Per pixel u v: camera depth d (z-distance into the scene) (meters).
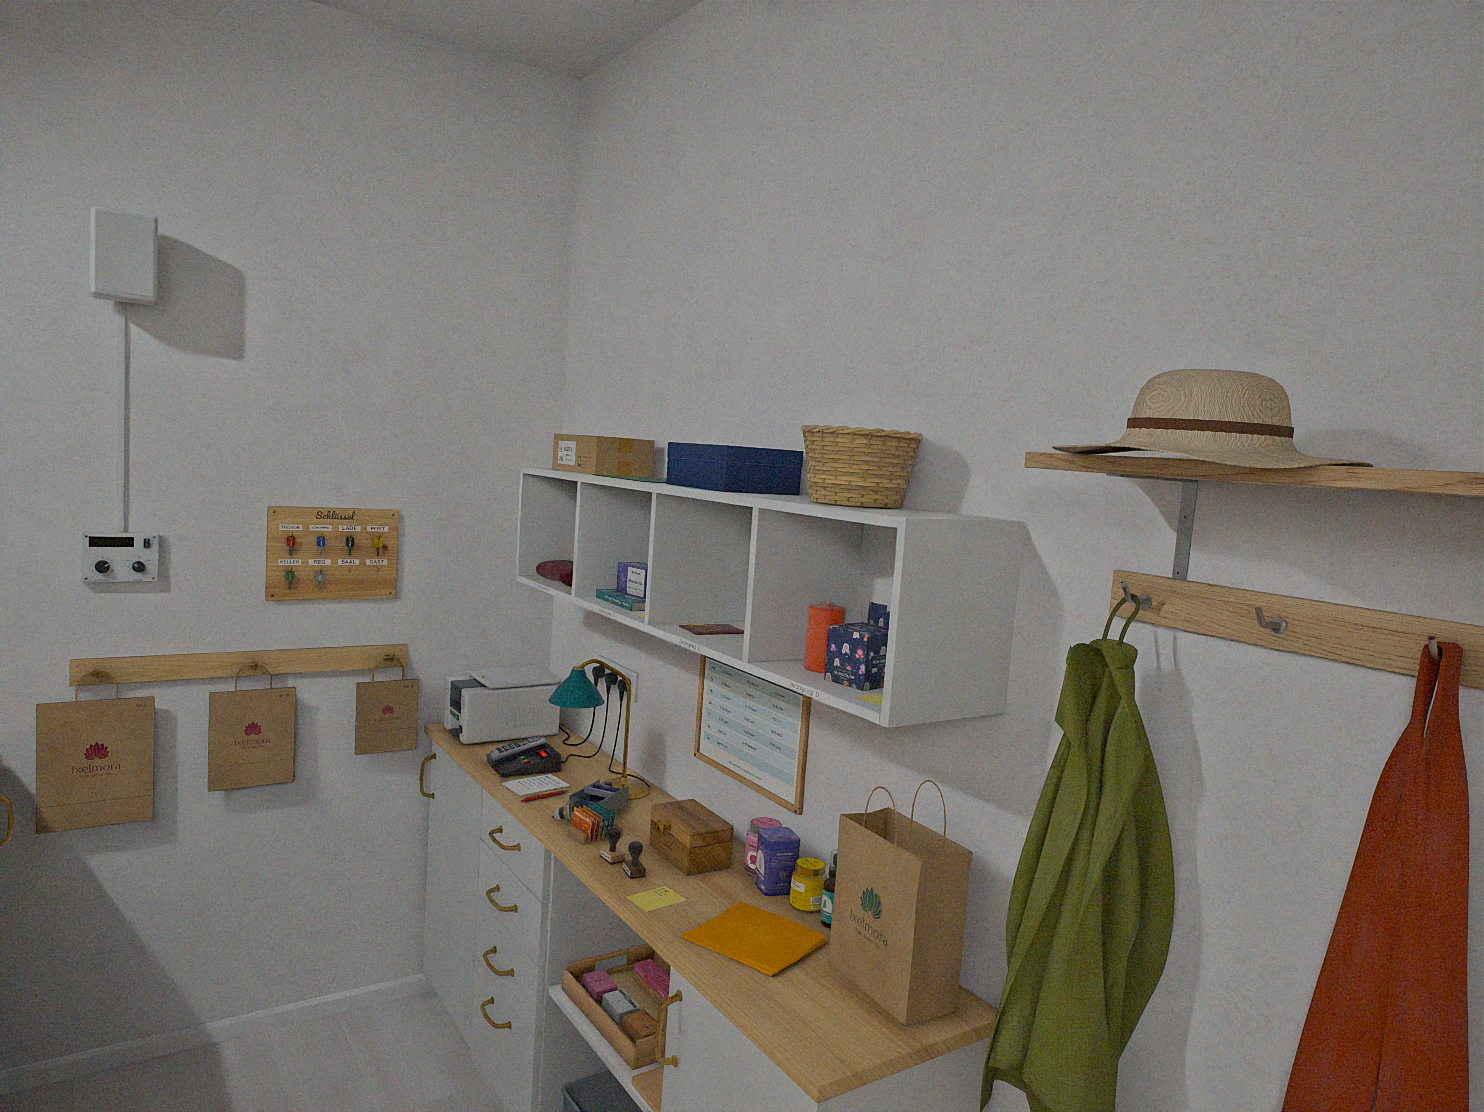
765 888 2.056
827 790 2.096
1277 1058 1.310
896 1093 1.572
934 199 1.839
